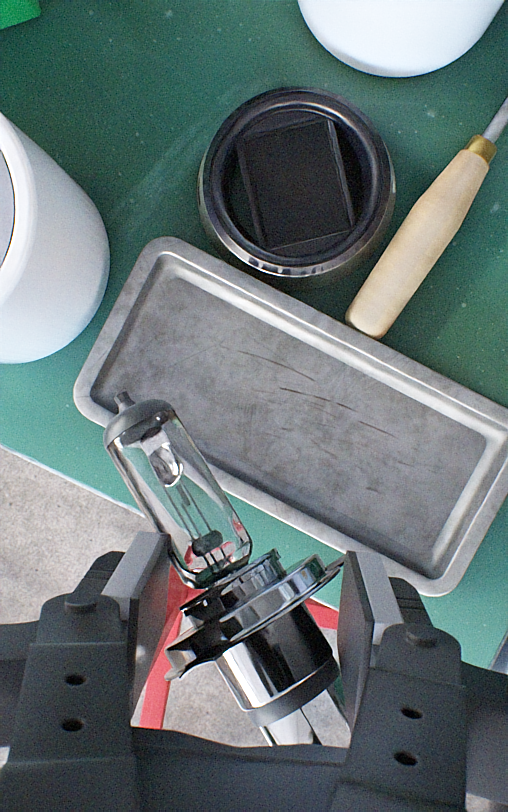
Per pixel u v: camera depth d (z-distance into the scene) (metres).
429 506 0.313
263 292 0.301
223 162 0.299
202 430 0.317
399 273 0.295
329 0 0.270
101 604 0.118
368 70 0.307
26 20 0.314
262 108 0.296
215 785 0.079
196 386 0.316
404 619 0.133
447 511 0.313
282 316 0.309
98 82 0.317
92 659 0.091
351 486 0.315
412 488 0.313
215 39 0.314
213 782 0.080
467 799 1.103
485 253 0.312
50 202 0.241
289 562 0.320
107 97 0.317
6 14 0.305
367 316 0.297
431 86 0.311
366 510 0.315
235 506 0.320
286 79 0.313
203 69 0.315
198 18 0.314
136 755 0.083
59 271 0.257
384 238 0.314
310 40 0.312
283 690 0.143
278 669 0.143
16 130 0.232
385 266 0.298
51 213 0.241
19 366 0.323
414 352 0.314
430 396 0.309
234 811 0.075
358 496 0.315
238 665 0.145
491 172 0.311
